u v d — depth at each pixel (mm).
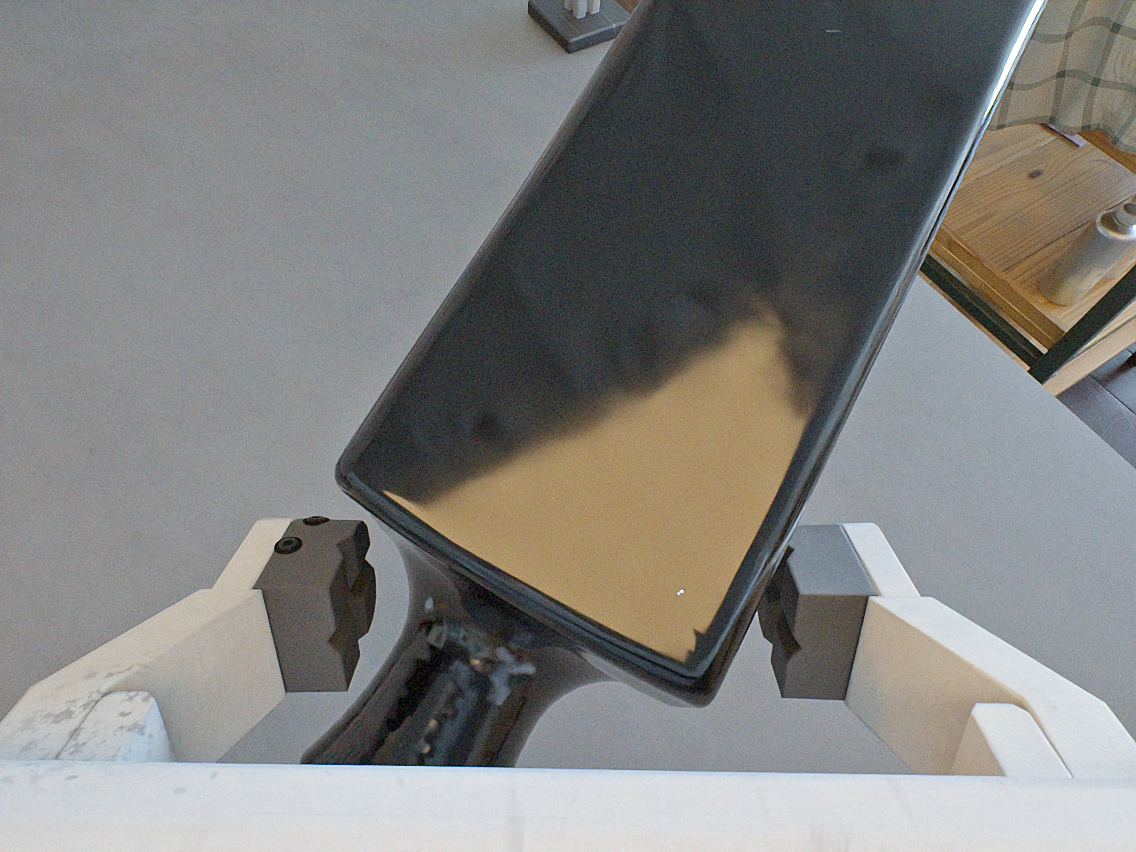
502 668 111
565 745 309
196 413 383
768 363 88
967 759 74
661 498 83
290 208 461
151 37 545
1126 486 384
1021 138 1216
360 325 417
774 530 83
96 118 497
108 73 522
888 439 393
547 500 82
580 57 554
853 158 95
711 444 85
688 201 93
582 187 93
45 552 342
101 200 458
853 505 372
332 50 546
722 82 97
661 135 95
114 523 351
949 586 352
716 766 307
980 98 97
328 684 99
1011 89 780
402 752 108
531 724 119
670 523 82
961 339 430
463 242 453
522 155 495
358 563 104
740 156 94
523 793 58
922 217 93
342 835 54
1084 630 344
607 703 318
